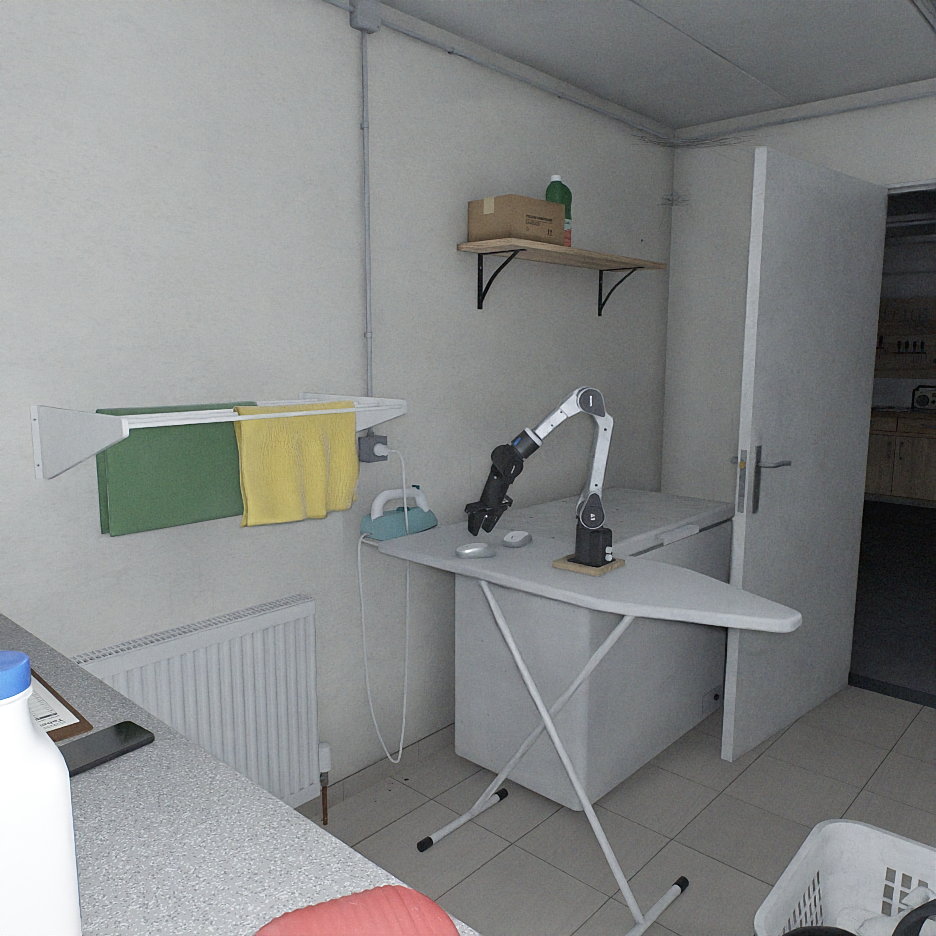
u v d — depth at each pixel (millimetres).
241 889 756
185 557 2001
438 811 2431
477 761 2625
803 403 2759
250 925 709
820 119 3168
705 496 3685
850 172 3115
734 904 2030
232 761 2051
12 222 1631
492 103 2668
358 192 2287
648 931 1935
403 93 2374
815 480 2894
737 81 2936
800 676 3003
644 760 2624
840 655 3240
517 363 2914
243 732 2067
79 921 584
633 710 2529
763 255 2461
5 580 1693
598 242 3223
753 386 2513
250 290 2059
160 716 1891
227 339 2024
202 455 1809
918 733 2934
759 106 3239
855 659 3630
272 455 1765
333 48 2171
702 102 3188
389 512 2352
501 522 2611
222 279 1996
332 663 2400
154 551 1937
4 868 537
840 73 2846
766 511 2668
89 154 1729
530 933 1927
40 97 1646
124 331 1826
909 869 1852
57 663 1291
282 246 2117
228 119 1963
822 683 3150
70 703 1147
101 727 1076
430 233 2517
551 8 2309
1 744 537
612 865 1965
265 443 1746
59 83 1670
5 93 1598
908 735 2919
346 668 2445
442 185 2534
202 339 1973
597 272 3240
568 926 1950
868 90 3033
